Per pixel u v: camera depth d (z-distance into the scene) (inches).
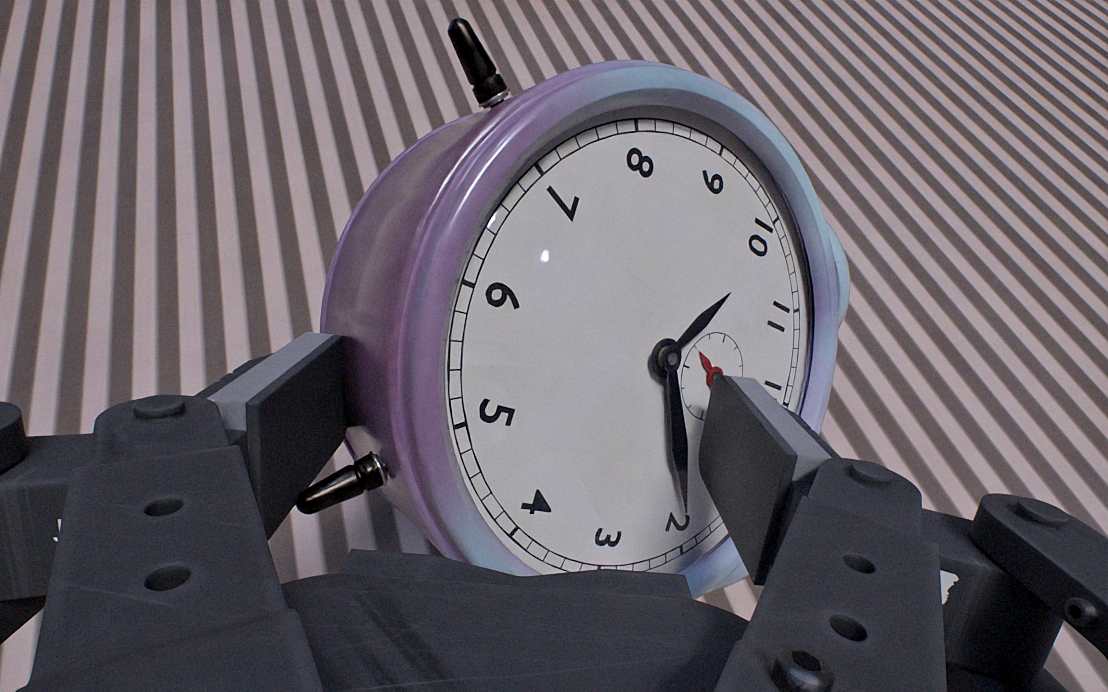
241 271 9.80
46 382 8.49
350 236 4.63
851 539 2.06
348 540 7.65
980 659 2.83
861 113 13.55
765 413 3.83
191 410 2.81
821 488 2.83
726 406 4.32
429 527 3.69
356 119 12.06
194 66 12.55
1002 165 12.94
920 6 16.47
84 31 12.89
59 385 8.48
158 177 10.77
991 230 11.79
